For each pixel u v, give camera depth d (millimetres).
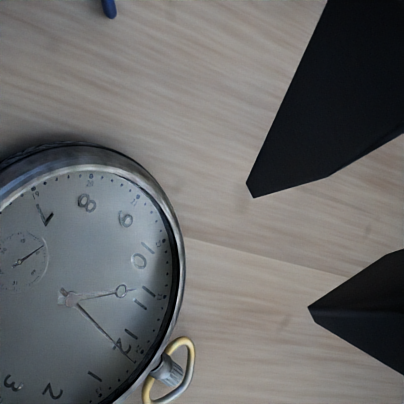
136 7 146
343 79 53
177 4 152
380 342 65
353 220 197
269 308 186
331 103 55
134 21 147
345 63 52
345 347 206
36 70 137
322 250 193
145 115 153
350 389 212
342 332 71
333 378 206
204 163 164
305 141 61
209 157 165
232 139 168
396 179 204
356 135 54
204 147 163
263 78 169
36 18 135
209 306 174
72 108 143
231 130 167
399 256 77
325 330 200
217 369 180
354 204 196
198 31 156
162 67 153
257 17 164
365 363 213
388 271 73
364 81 51
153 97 153
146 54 150
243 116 168
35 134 140
